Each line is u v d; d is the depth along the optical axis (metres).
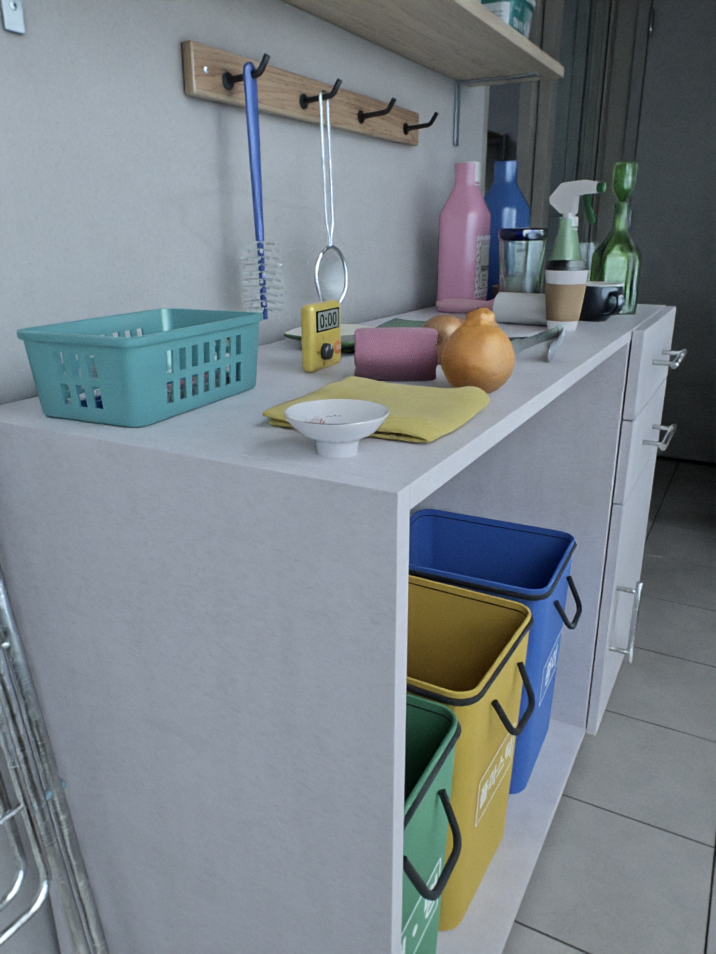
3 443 0.620
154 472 0.541
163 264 0.842
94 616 0.628
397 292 1.389
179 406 0.624
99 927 0.745
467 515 1.372
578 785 1.387
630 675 1.728
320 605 0.499
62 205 0.712
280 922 0.625
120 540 0.582
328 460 0.505
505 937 0.988
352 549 0.472
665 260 3.109
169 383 0.699
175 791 0.644
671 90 2.924
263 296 0.924
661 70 2.921
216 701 0.582
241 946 0.663
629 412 1.197
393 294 1.375
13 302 0.681
